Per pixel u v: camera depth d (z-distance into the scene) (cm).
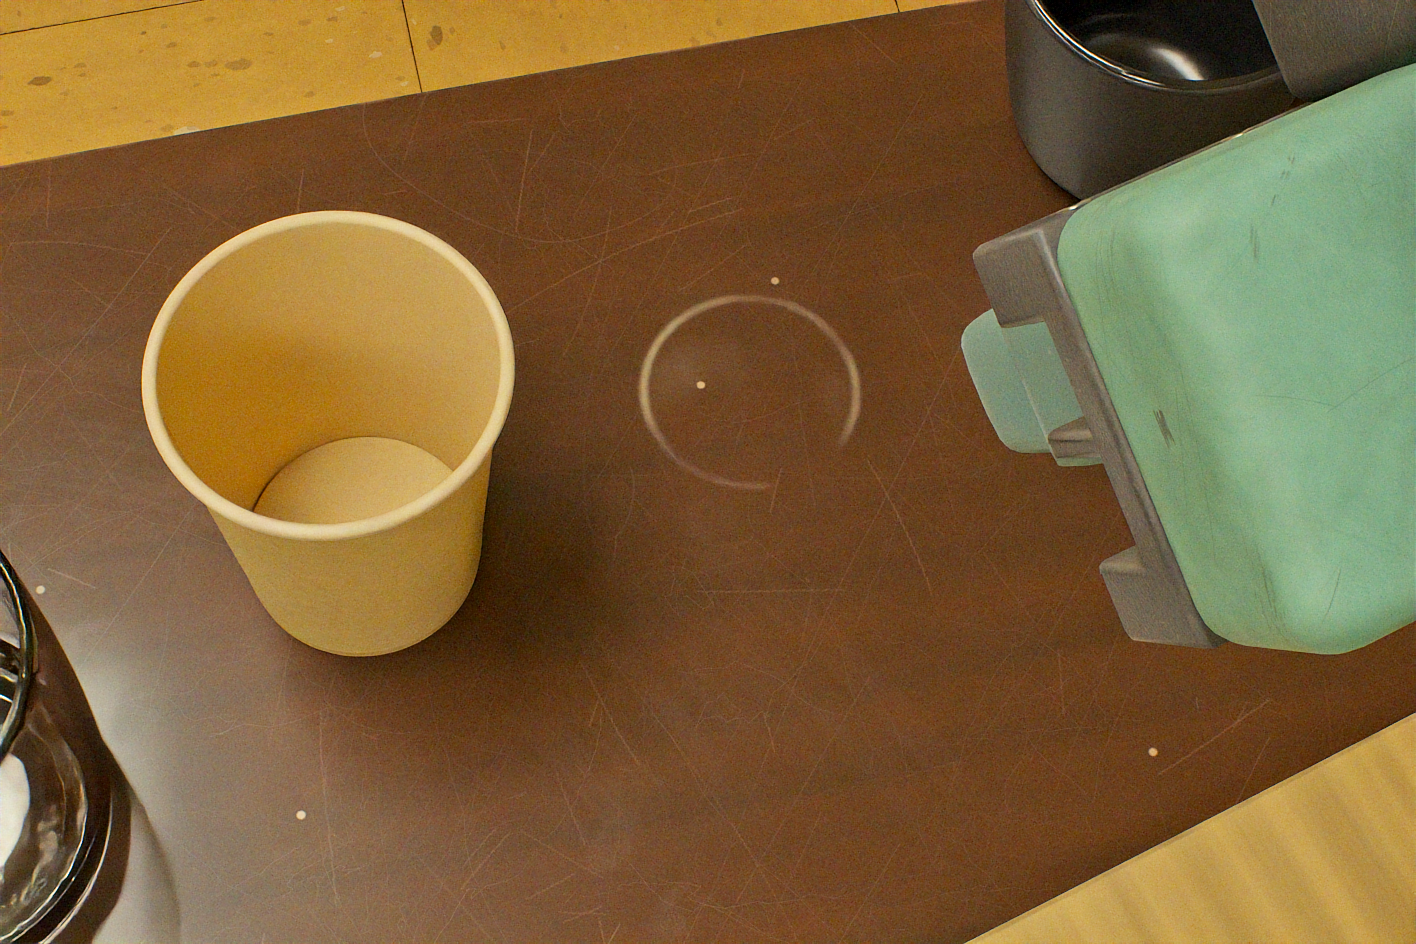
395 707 62.9
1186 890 60.3
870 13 165.6
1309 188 24.1
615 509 65.4
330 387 63.4
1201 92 61.6
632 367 67.2
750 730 62.9
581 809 61.9
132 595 64.0
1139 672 63.9
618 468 65.9
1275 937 59.9
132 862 61.0
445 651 63.6
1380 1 26.1
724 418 66.6
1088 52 61.9
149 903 60.5
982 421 66.8
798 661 63.7
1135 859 60.7
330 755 62.3
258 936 60.3
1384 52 26.5
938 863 61.6
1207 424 24.3
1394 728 62.3
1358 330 24.2
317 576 57.8
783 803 62.1
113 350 67.0
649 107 70.7
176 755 62.2
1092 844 61.9
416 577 59.3
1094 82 62.6
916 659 63.9
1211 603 25.9
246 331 60.0
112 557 64.4
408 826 61.6
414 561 58.3
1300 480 24.0
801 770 62.5
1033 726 63.2
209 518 64.9
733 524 65.3
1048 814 62.2
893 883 61.3
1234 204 23.9
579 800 62.0
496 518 65.2
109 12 163.9
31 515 64.8
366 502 64.6
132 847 61.1
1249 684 63.8
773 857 61.5
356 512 64.4
